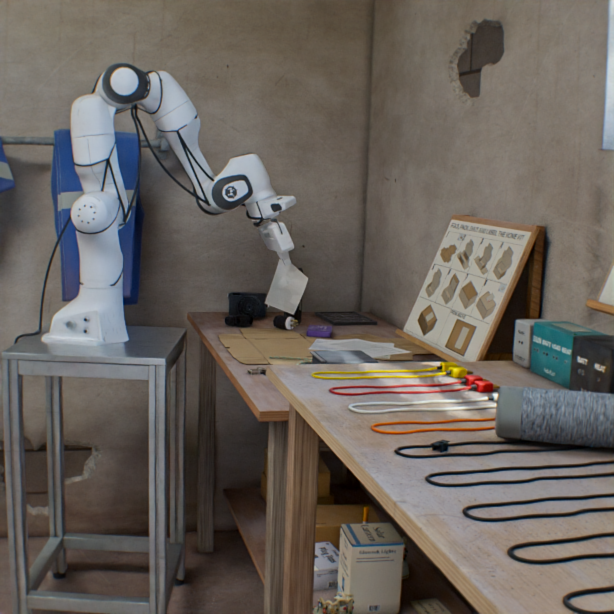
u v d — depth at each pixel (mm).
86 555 2863
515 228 1923
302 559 1660
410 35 2647
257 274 3028
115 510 3031
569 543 884
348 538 2128
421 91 2567
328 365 1688
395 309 2786
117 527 3042
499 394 1213
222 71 2897
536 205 1919
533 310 1890
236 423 3088
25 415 2910
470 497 1012
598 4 1659
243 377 2009
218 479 3102
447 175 2392
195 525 3107
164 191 2912
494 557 849
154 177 2897
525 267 1970
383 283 2896
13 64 2734
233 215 2979
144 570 2779
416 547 2605
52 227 2841
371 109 3010
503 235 1961
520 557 839
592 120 1696
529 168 1948
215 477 3099
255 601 2610
